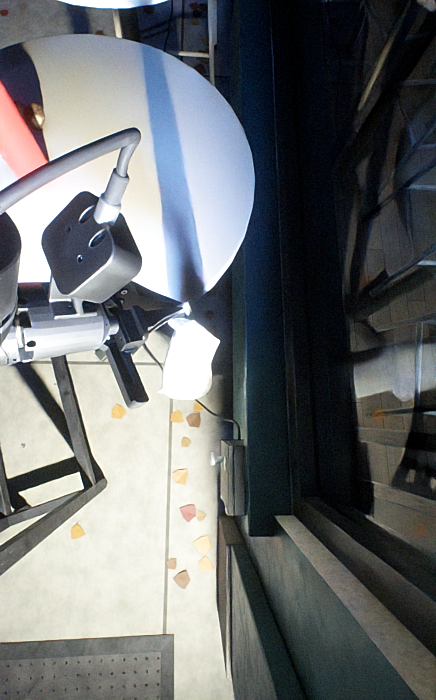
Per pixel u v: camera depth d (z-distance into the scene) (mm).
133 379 231
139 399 219
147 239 456
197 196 474
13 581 996
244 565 711
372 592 311
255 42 772
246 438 585
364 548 327
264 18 789
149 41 1458
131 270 162
